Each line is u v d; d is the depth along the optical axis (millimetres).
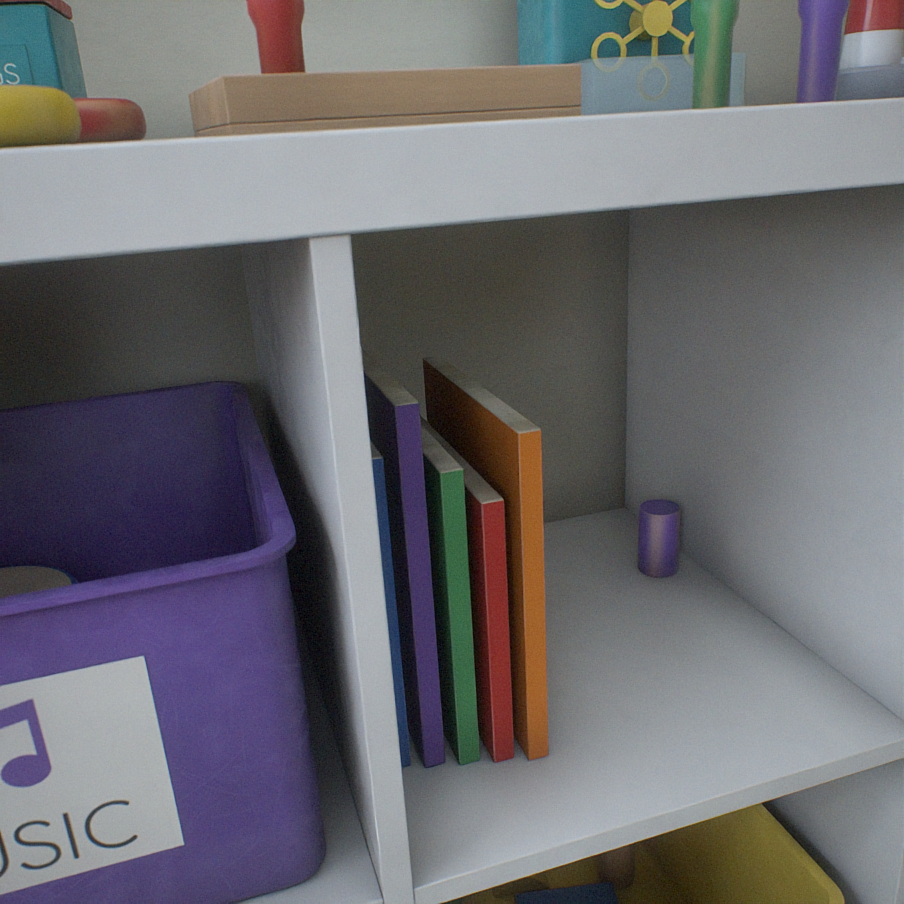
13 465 646
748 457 674
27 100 313
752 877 717
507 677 522
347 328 347
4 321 681
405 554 491
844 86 697
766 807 728
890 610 554
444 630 521
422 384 808
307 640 676
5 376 694
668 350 762
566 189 355
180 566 382
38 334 692
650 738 555
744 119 370
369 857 477
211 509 705
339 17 687
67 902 417
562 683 616
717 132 368
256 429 560
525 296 812
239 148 312
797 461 618
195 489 696
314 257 334
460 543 489
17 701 377
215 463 694
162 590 382
